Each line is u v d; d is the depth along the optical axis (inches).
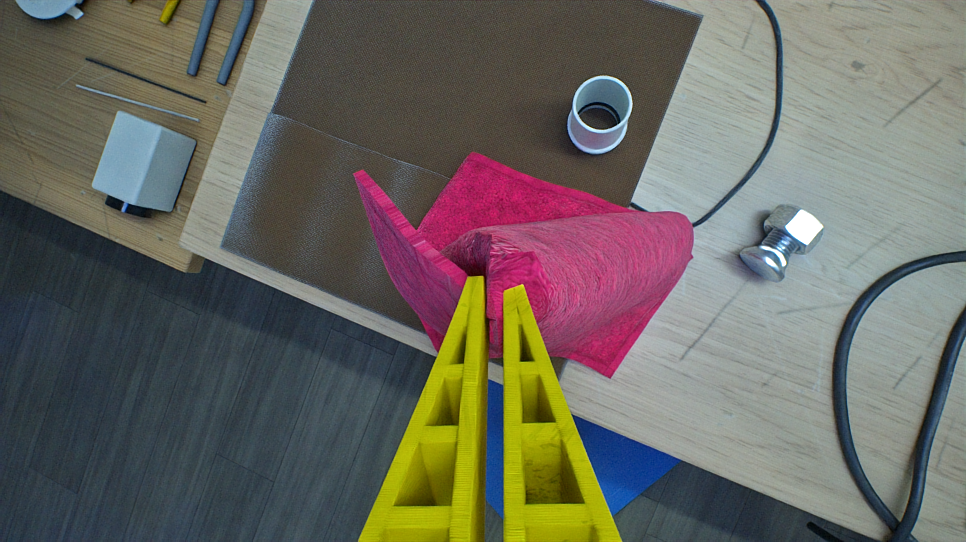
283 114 17.82
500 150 16.73
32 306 60.31
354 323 54.47
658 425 15.98
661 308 16.00
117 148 21.38
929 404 14.87
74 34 24.57
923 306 14.92
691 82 15.93
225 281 56.65
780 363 15.48
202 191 18.27
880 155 15.13
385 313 17.04
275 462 55.62
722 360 15.73
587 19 16.37
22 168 24.92
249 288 56.23
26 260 60.50
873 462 15.07
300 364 55.30
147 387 57.95
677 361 15.92
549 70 16.53
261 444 55.87
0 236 61.09
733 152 15.74
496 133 16.76
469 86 16.90
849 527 15.17
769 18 15.61
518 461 3.08
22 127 24.95
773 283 15.54
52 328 59.87
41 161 24.76
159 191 22.34
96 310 59.00
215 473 56.64
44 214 60.18
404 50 17.22
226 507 56.41
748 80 15.69
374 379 54.11
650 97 16.07
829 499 15.24
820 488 15.28
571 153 16.41
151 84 23.91
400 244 6.73
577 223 9.56
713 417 15.75
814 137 15.40
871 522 15.06
